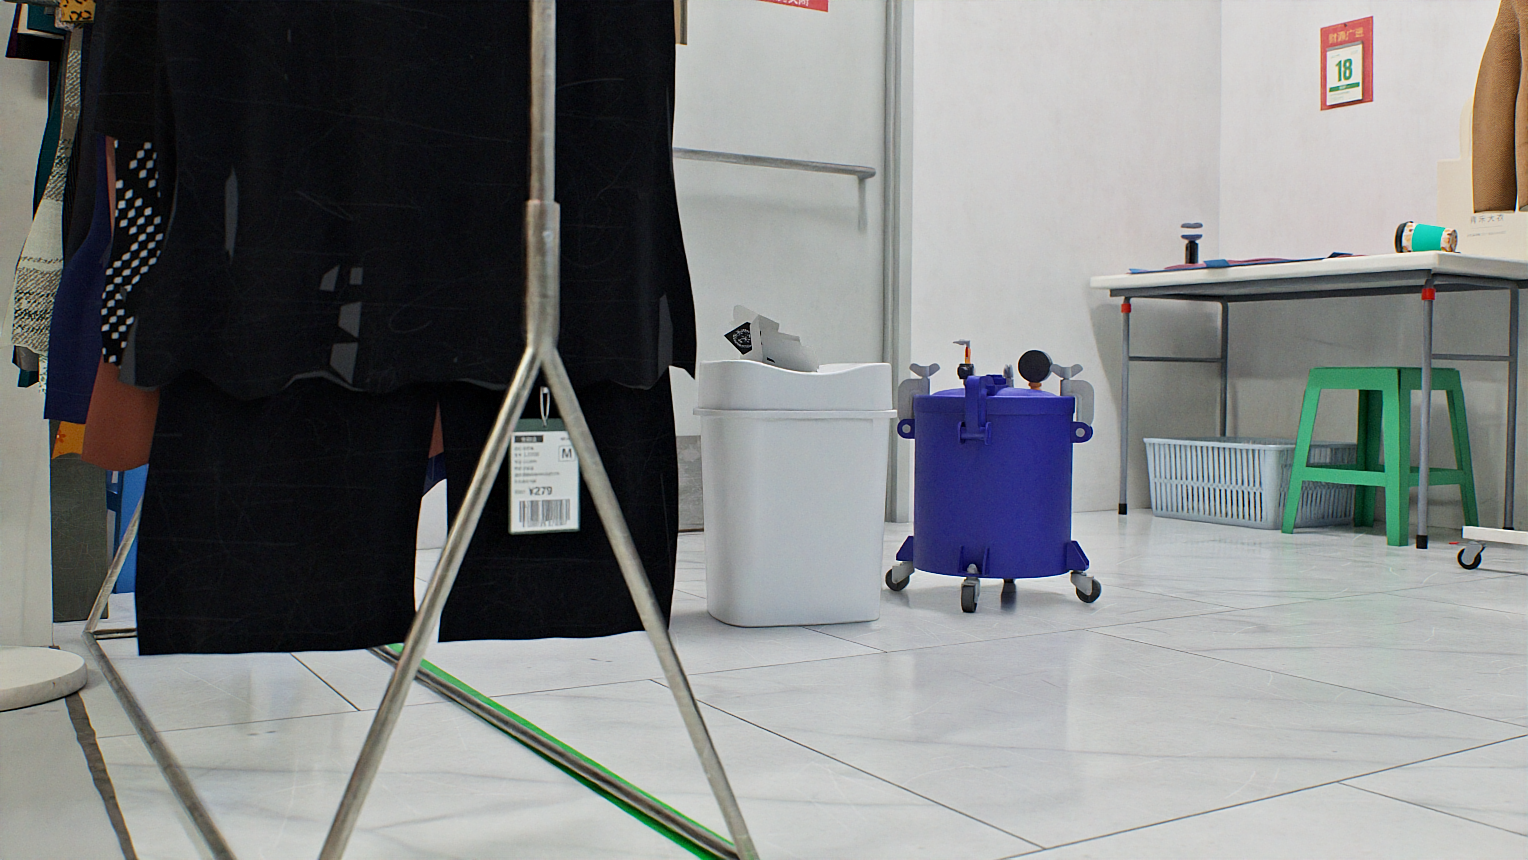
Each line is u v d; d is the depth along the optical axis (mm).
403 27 1197
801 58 3877
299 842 1228
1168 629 2329
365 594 1223
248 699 1770
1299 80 4384
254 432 1172
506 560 1297
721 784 1126
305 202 1161
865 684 1901
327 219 1178
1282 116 4445
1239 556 3305
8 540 2054
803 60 3880
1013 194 4215
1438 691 1856
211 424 1152
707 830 1278
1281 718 1710
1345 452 4015
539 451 1282
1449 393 3727
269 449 1180
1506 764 1494
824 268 3942
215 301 1135
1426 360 3441
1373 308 4170
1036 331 4281
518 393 1023
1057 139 4296
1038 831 1280
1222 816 1323
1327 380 3732
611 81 1302
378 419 1220
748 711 1742
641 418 1368
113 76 1227
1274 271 3727
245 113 1139
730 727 1661
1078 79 4332
